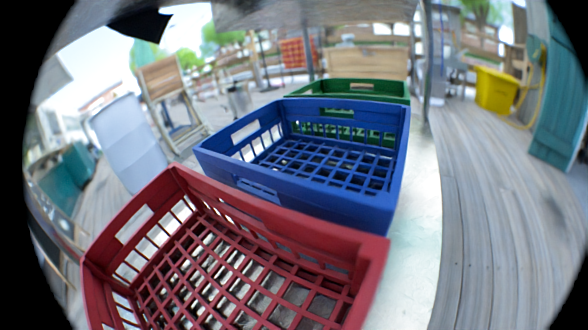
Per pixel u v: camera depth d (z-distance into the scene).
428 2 0.373
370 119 0.449
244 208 0.204
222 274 0.268
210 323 0.183
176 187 0.319
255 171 0.237
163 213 0.286
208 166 0.342
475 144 0.862
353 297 0.219
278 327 0.176
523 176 0.526
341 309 0.200
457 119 1.193
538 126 0.482
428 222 0.299
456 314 0.250
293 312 0.209
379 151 0.486
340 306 0.196
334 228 0.147
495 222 0.424
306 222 0.157
